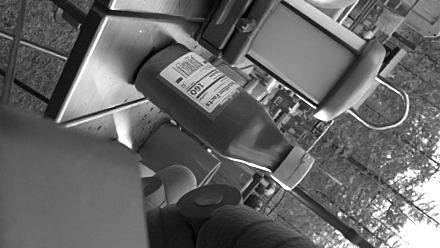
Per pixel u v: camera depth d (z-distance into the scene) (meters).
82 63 0.252
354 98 0.359
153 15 0.303
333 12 0.609
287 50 0.366
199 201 0.123
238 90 0.340
